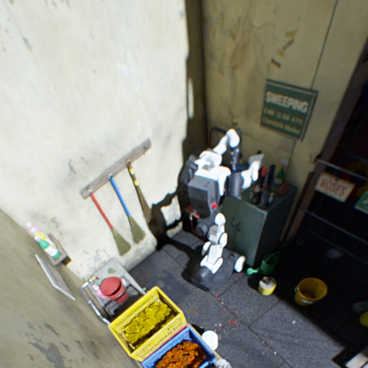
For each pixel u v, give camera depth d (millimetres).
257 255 2557
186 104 2056
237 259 2645
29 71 1374
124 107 1794
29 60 1343
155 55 1672
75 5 1296
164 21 1566
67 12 1298
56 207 2043
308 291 2446
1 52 1265
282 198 1968
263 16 1385
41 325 916
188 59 1812
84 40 1413
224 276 2638
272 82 1575
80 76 1520
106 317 2423
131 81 1700
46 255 2028
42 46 1334
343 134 3118
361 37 1133
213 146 2240
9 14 1193
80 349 1098
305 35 1291
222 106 2034
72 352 990
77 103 1610
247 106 1847
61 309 1288
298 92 1492
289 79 1493
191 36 1715
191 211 2839
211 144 2457
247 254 2632
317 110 1483
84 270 2775
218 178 1510
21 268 1202
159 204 2715
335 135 1589
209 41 1745
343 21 1145
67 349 967
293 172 1909
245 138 2064
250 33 1497
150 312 1713
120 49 1538
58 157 1777
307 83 1431
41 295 1169
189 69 1867
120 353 1775
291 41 1358
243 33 1529
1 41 1239
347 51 1202
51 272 1672
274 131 1794
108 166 2049
